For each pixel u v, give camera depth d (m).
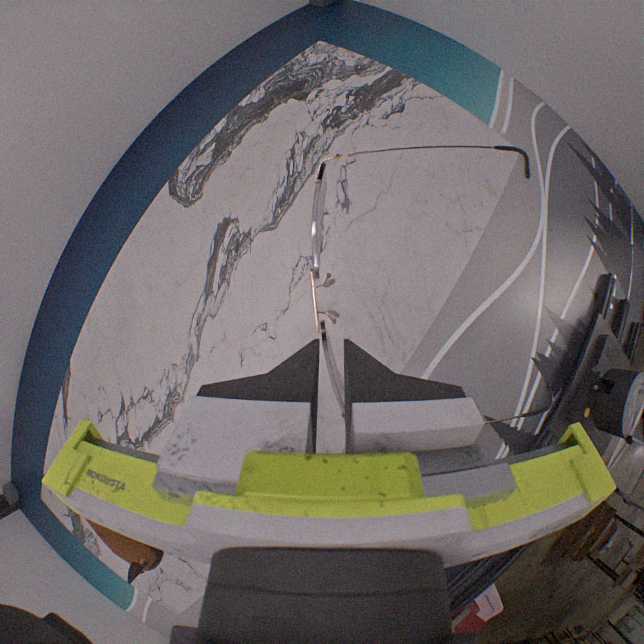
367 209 0.301
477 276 0.299
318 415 0.298
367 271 0.300
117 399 0.302
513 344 0.297
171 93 0.298
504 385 0.296
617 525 0.877
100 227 0.308
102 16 0.104
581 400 0.254
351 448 0.077
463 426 0.068
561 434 0.266
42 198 0.221
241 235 0.303
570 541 0.954
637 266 0.293
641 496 1.053
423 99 0.303
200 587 0.294
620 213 0.296
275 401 0.083
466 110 0.303
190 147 0.308
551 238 0.298
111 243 0.307
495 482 0.052
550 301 0.297
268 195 0.303
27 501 0.303
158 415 0.300
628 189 0.281
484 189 0.300
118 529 0.055
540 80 0.264
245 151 0.305
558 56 0.188
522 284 0.298
